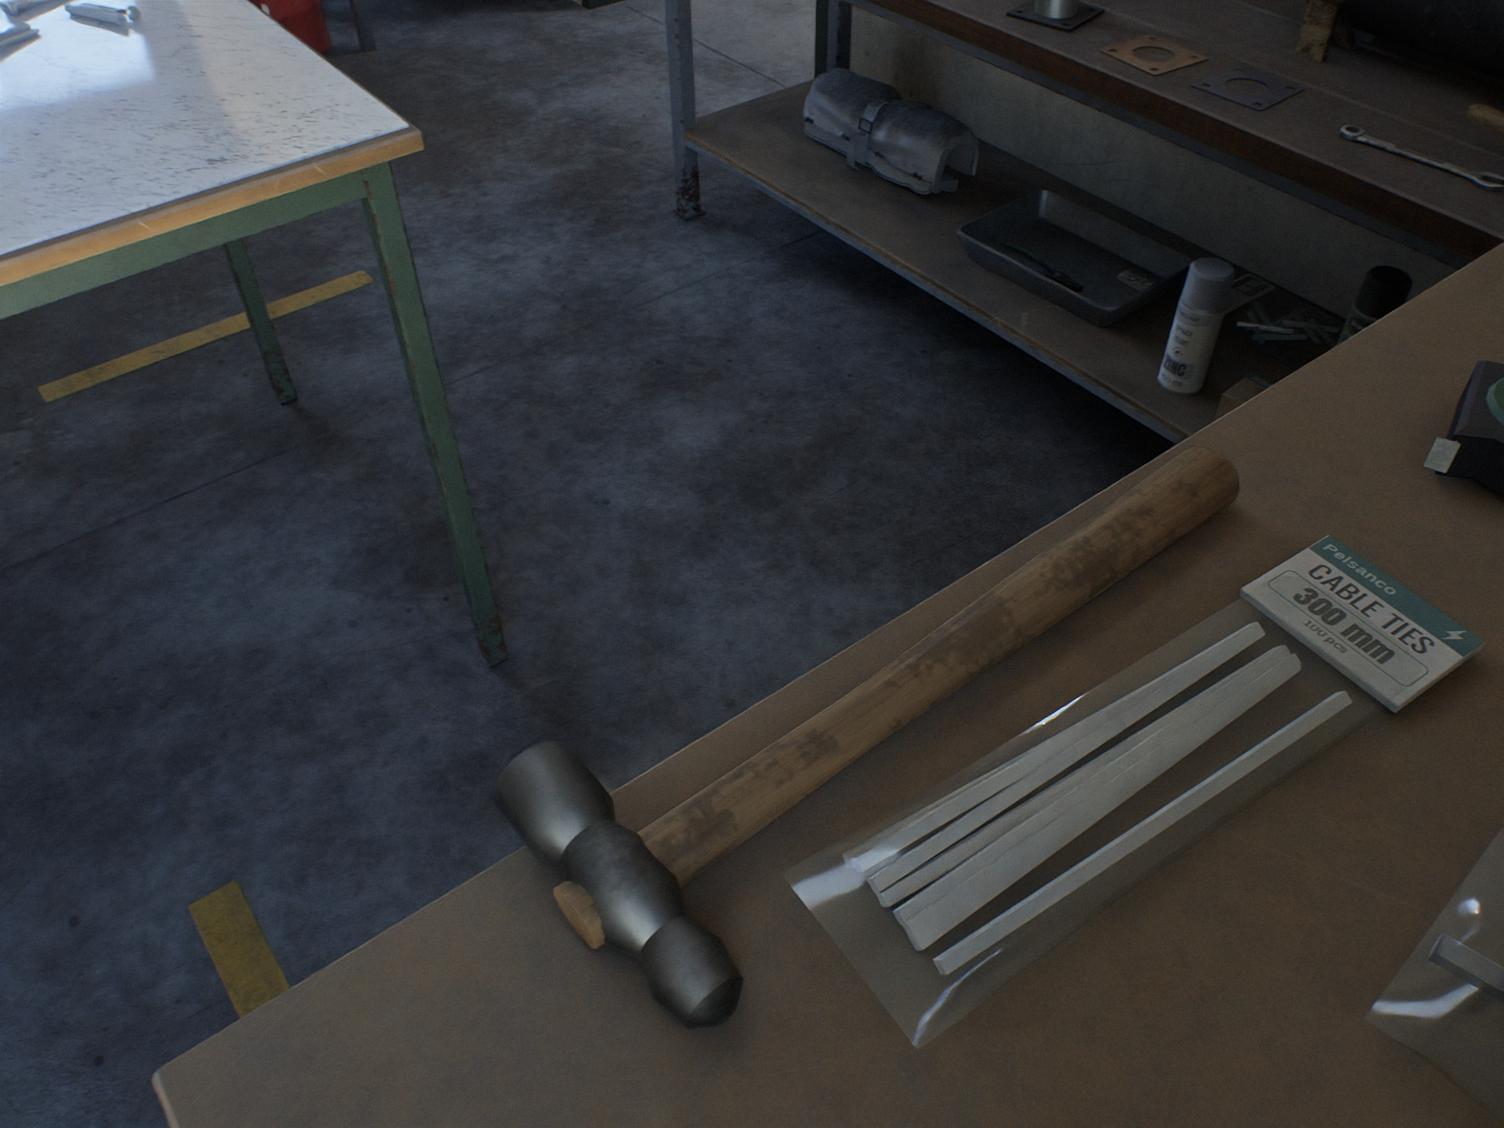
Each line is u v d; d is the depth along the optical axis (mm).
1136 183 2196
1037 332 1895
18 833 1477
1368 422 553
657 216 2583
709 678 1649
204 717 1608
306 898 1411
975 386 2127
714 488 1936
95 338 2272
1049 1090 336
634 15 3442
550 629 1718
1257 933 369
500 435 2041
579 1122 331
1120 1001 354
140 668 1672
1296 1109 330
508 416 2079
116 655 1689
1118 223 2044
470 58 3229
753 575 1792
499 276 2413
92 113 1164
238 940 1371
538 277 2408
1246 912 374
